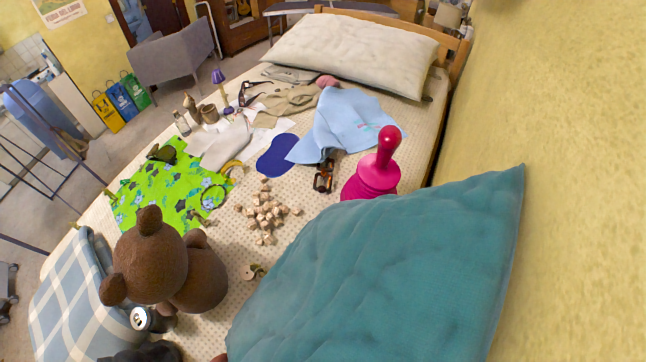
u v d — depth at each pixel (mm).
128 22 2068
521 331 67
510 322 79
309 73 778
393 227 180
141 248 166
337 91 711
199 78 2100
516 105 196
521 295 84
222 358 241
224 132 584
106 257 315
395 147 282
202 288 243
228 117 650
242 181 498
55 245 792
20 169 1117
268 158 537
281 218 443
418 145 580
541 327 56
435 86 802
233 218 438
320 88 744
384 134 281
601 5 52
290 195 477
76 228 338
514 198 125
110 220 405
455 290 102
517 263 104
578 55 82
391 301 126
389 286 134
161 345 230
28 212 905
